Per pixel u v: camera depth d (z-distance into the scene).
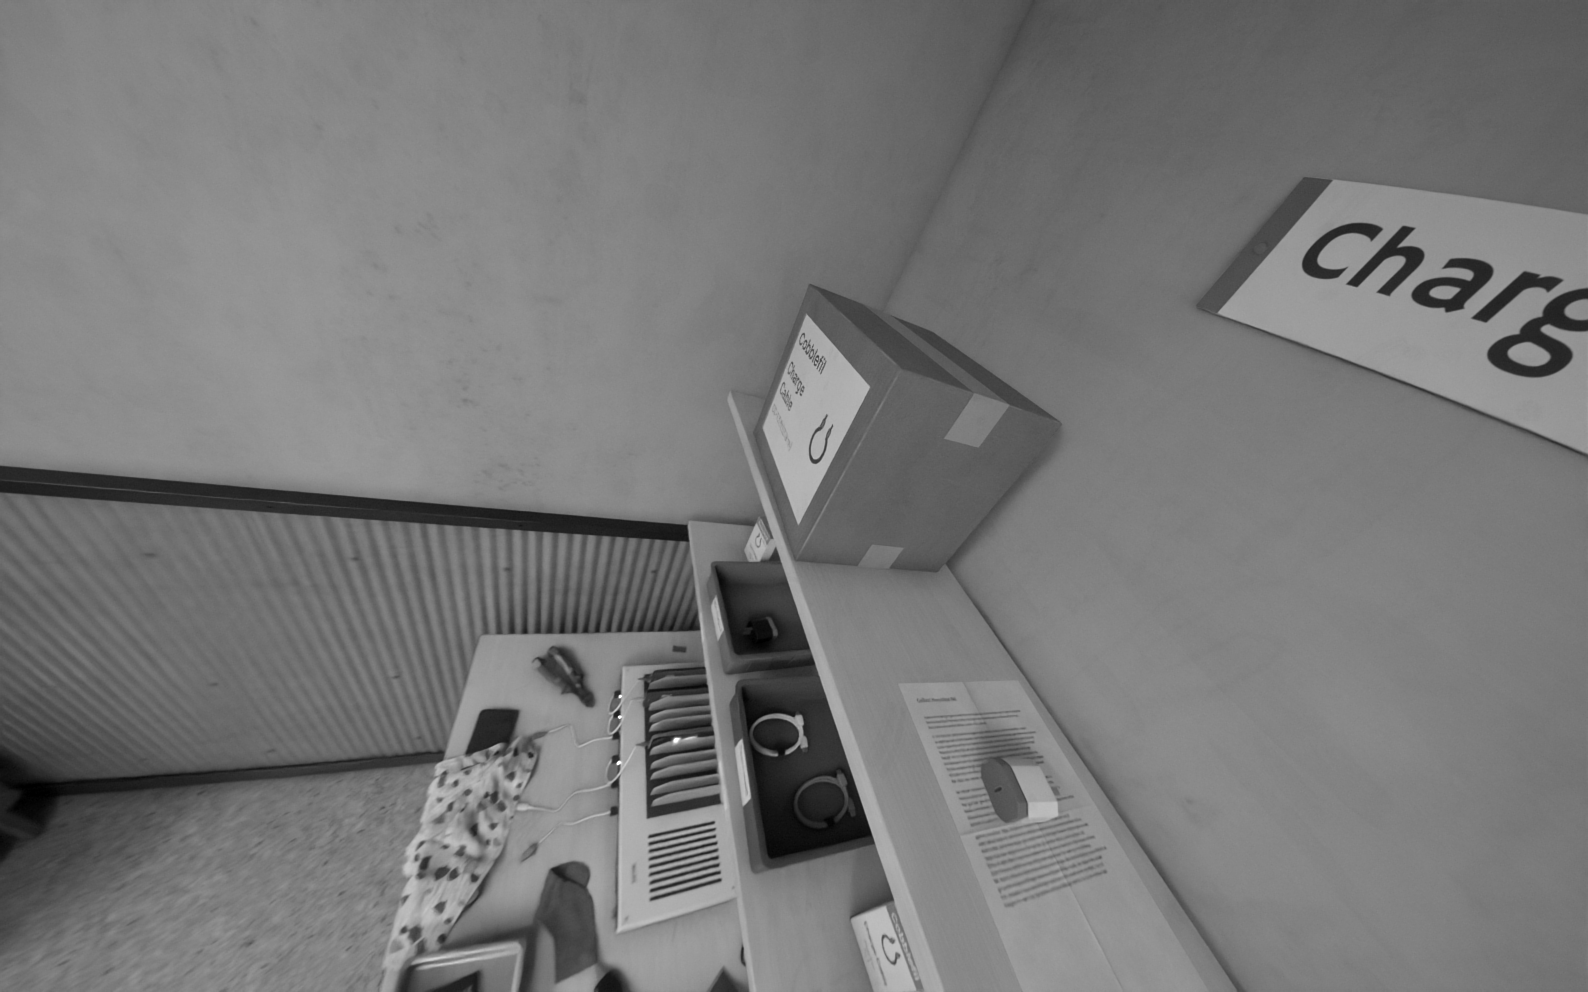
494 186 0.557
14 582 0.689
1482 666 0.223
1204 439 0.358
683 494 0.999
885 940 0.449
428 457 0.778
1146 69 0.425
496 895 0.708
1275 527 0.312
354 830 1.271
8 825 0.947
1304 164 0.312
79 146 0.426
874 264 0.760
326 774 1.342
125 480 0.649
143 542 0.712
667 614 1.269
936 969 0.236
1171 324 0.389
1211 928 0.313
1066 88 0.509
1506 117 0.226
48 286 0.489
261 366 0.614
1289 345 0.314
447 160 0.527
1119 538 0.411
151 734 1.033
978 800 0.327
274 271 0.549
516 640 1.056
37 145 0.415
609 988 0.664
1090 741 0.412
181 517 0.708
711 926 0.777
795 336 0.562
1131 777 0.377
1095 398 0.446
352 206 0.530
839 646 0.399
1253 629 0.317
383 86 0.469
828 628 0.412
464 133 0.515
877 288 0.791
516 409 0.764
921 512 0.465
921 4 0.543
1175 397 0.381
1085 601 0.433
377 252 0.567
